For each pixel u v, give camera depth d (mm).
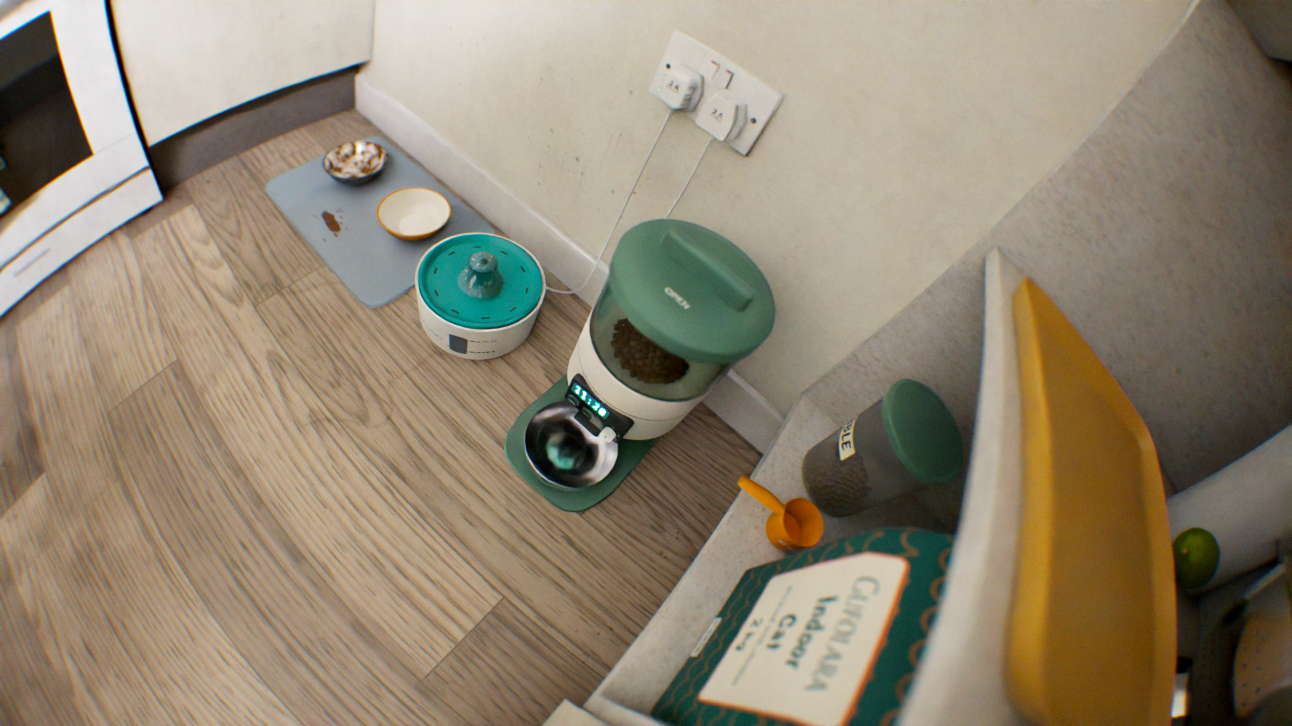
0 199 236
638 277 440
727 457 736
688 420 751
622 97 548
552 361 727
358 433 564
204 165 671
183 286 558
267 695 350
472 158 787
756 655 304
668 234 456
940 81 332
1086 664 134
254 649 373
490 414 646
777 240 544
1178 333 265
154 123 477
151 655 303
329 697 381
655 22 460
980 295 406
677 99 472
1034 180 324
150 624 322
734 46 430
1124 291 295
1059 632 140
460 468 591
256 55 566
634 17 469
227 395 515
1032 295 304
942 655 133
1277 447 154
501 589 525
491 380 675
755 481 531
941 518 590
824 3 350
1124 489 233
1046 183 306
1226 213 183
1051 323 304
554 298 795
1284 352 165
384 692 409
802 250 531
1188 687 129
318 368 588
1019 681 113
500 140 722
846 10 343
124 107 396
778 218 526
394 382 620
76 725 183
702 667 356
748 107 458
